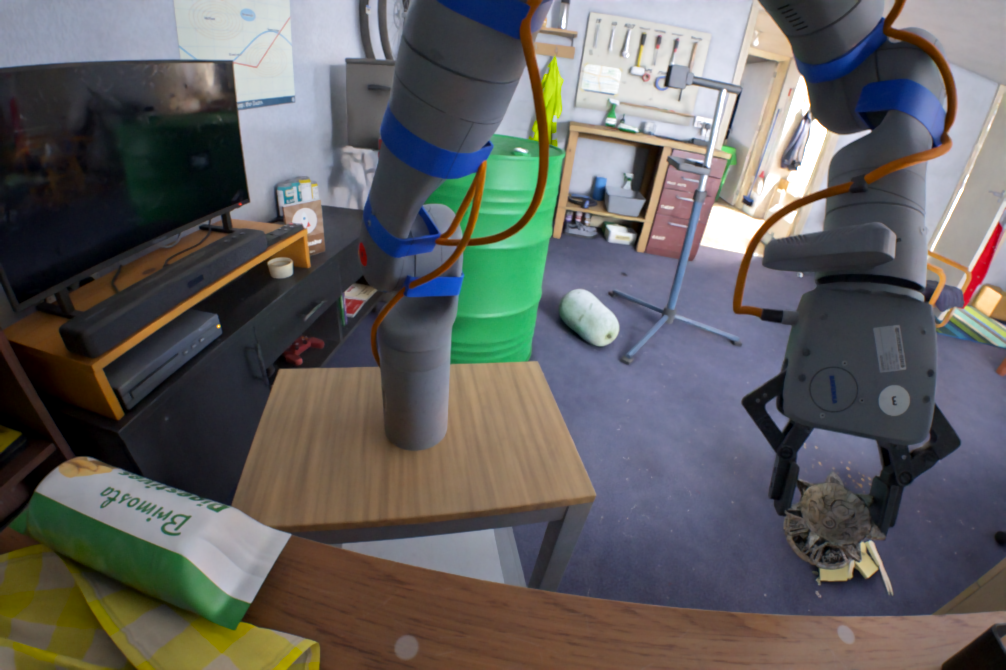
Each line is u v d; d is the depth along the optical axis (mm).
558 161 1389
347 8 1797
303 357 1508
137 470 711
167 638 182
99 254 735
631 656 229
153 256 963
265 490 477
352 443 563
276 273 1194
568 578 1024
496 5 219
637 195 3398
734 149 5244
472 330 1548
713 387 1825
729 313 2522
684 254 1968
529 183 1317
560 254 3028
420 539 826
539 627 241
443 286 450
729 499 1289
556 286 2546
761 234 302
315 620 226
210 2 1047
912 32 228
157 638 180
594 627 243
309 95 1687
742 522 1212
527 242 1437
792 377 270
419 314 479
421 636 228
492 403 670
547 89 3123
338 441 562
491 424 629
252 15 1232
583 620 247
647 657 228
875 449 1549
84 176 668
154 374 737
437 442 582
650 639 238
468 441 594
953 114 232
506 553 922
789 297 2901
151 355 748
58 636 177
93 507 196
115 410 658
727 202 5803
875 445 1571
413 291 427
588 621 246
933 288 2473
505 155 1228
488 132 308
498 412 654
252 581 214
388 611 238
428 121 284
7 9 546
